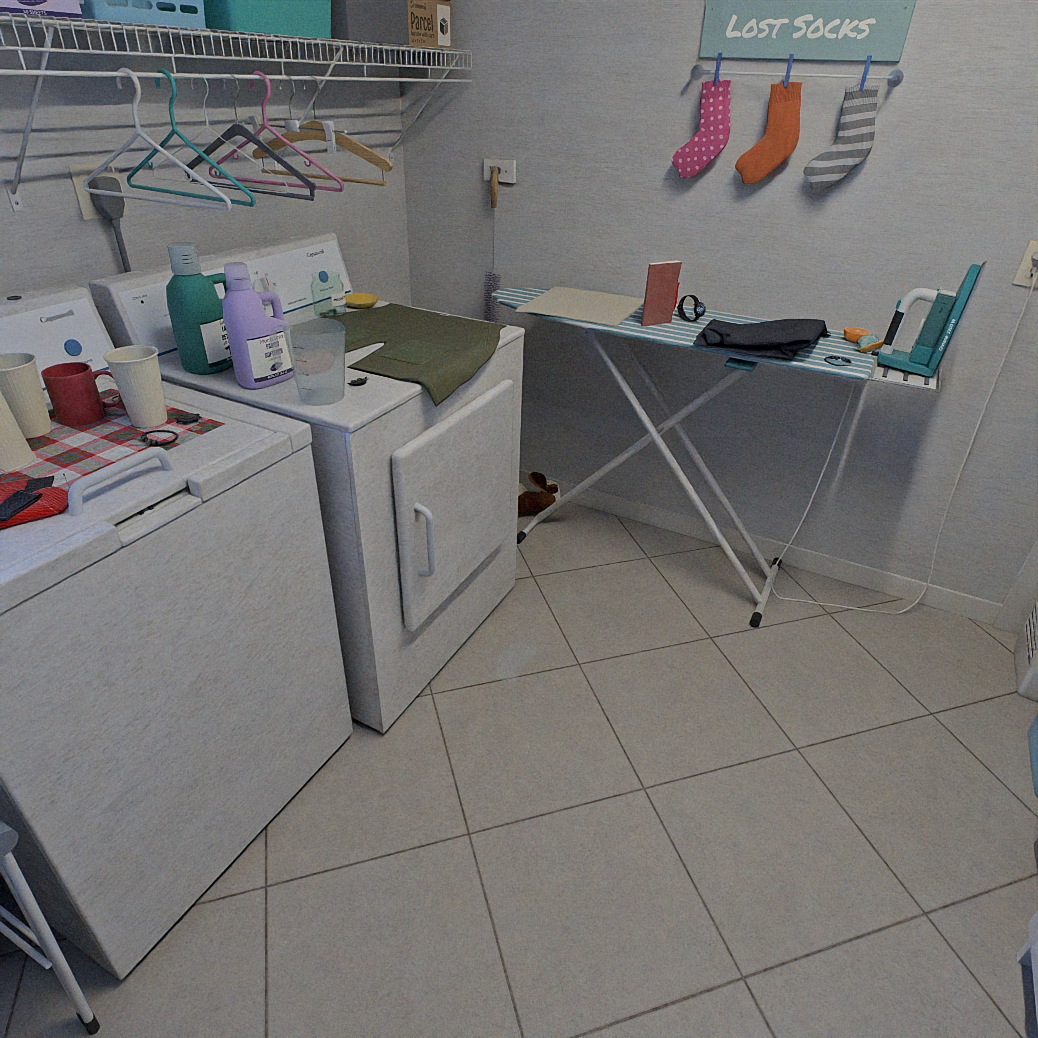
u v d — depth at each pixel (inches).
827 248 80.08
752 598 94.22
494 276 99.92
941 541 89.52
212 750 53.69
